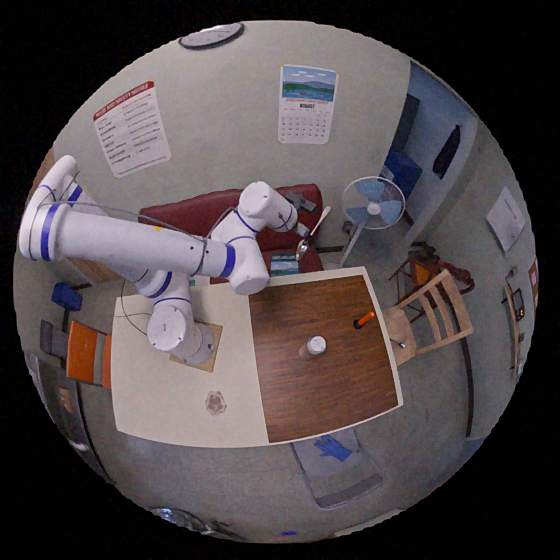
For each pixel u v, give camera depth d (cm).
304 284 97.9
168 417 64.6
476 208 109.7
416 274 137.7
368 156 101.4
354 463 73.7
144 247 29.2
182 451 105.1
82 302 161.9
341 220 158.1
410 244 207.1
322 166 108.6
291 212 54.0
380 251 204.0
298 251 76.7
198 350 69.2
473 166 87.1
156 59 22.8
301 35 26.9
